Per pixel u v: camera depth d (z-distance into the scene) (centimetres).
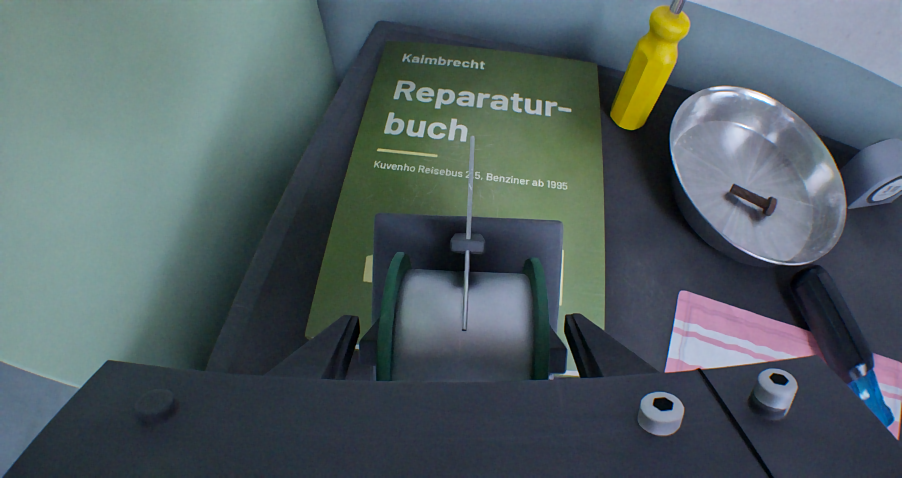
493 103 34.2
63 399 67.9
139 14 23.1
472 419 6.0
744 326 28.8
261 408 6.1
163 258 31.4
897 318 28.9
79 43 19.6
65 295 22.4
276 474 5.0
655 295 30.0
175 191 31.2
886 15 27.0
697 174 33.0
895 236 32.4
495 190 30.8
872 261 31.3
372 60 39.1
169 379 6.5
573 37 40.9
